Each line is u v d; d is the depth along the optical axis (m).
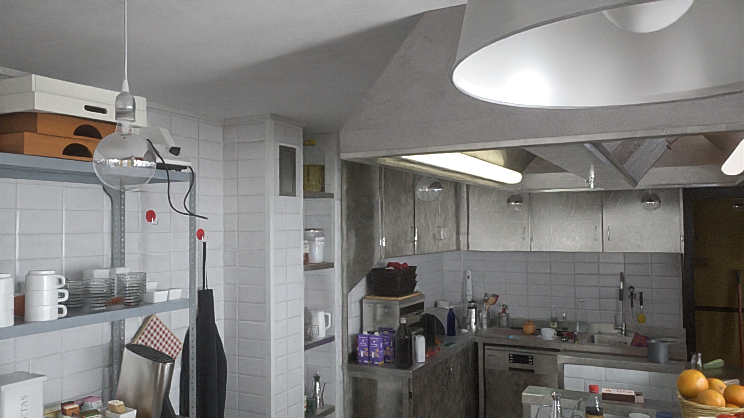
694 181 3.173
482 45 0.494
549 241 4.898
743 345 5.880
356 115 1.714
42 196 2.444
